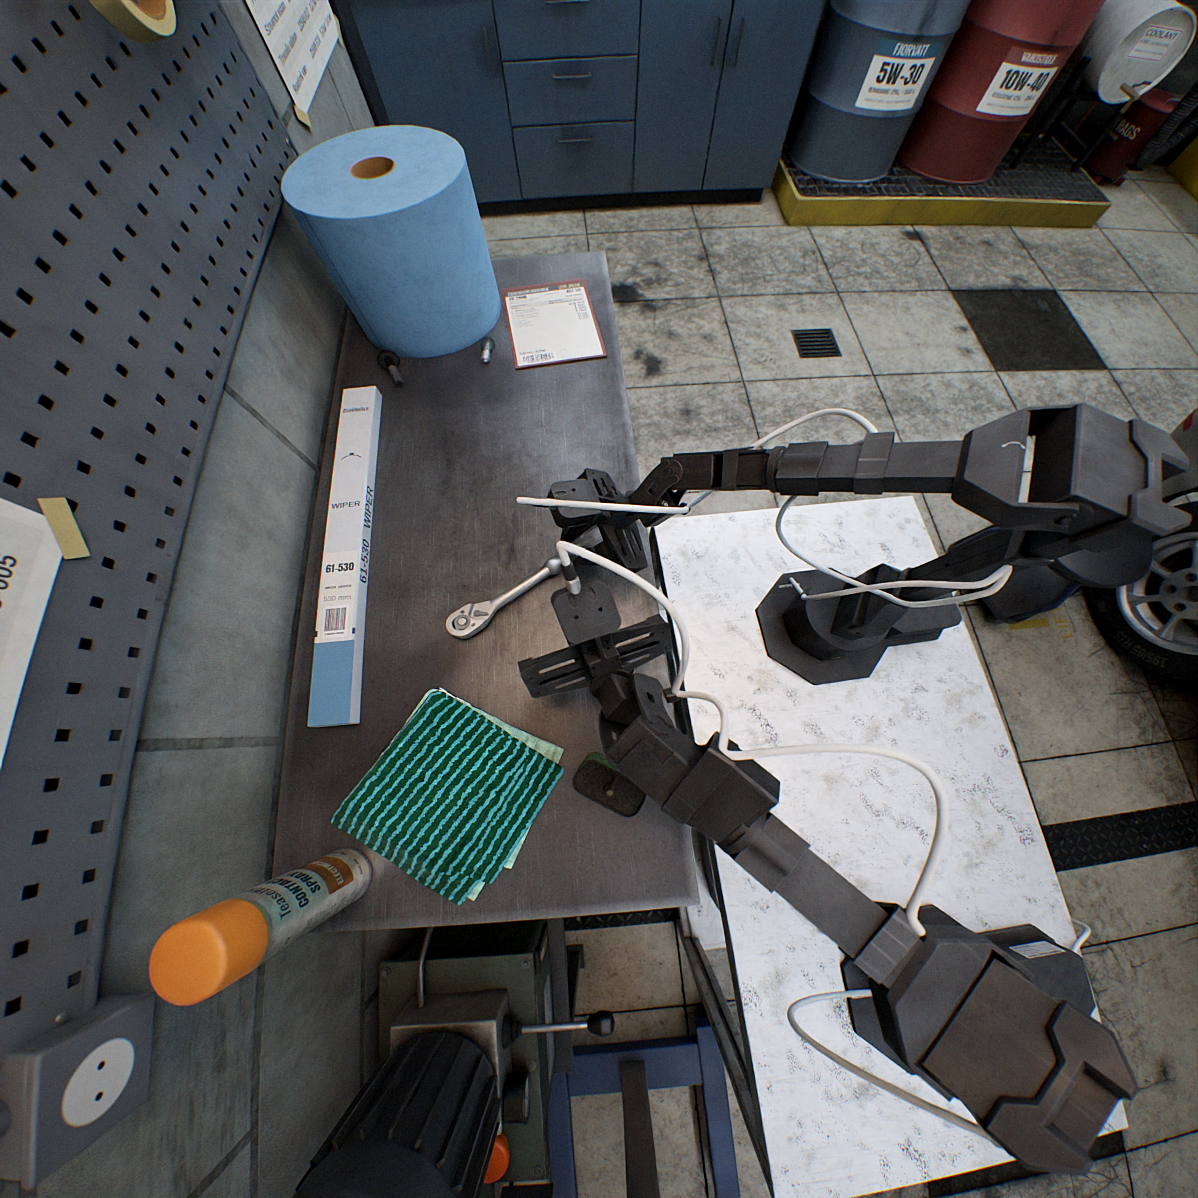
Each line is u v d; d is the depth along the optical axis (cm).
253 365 53.9
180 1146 32.9
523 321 75.9
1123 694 141.0
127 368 35.9
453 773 47.8
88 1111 24.1
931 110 194.3
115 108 34.1
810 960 54.0
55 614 29.5
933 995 25.5
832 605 61.0
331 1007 55.5
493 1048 54.8
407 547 62.0
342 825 47.3
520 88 172.5
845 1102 48.8
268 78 57.5
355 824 46.9
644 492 45.9
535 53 162.0
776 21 156.2
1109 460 26.0
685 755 31.2
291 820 50.5
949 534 161.1
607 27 156.0
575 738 53.4
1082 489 25.1
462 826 46.0
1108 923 119.0
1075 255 215.8
